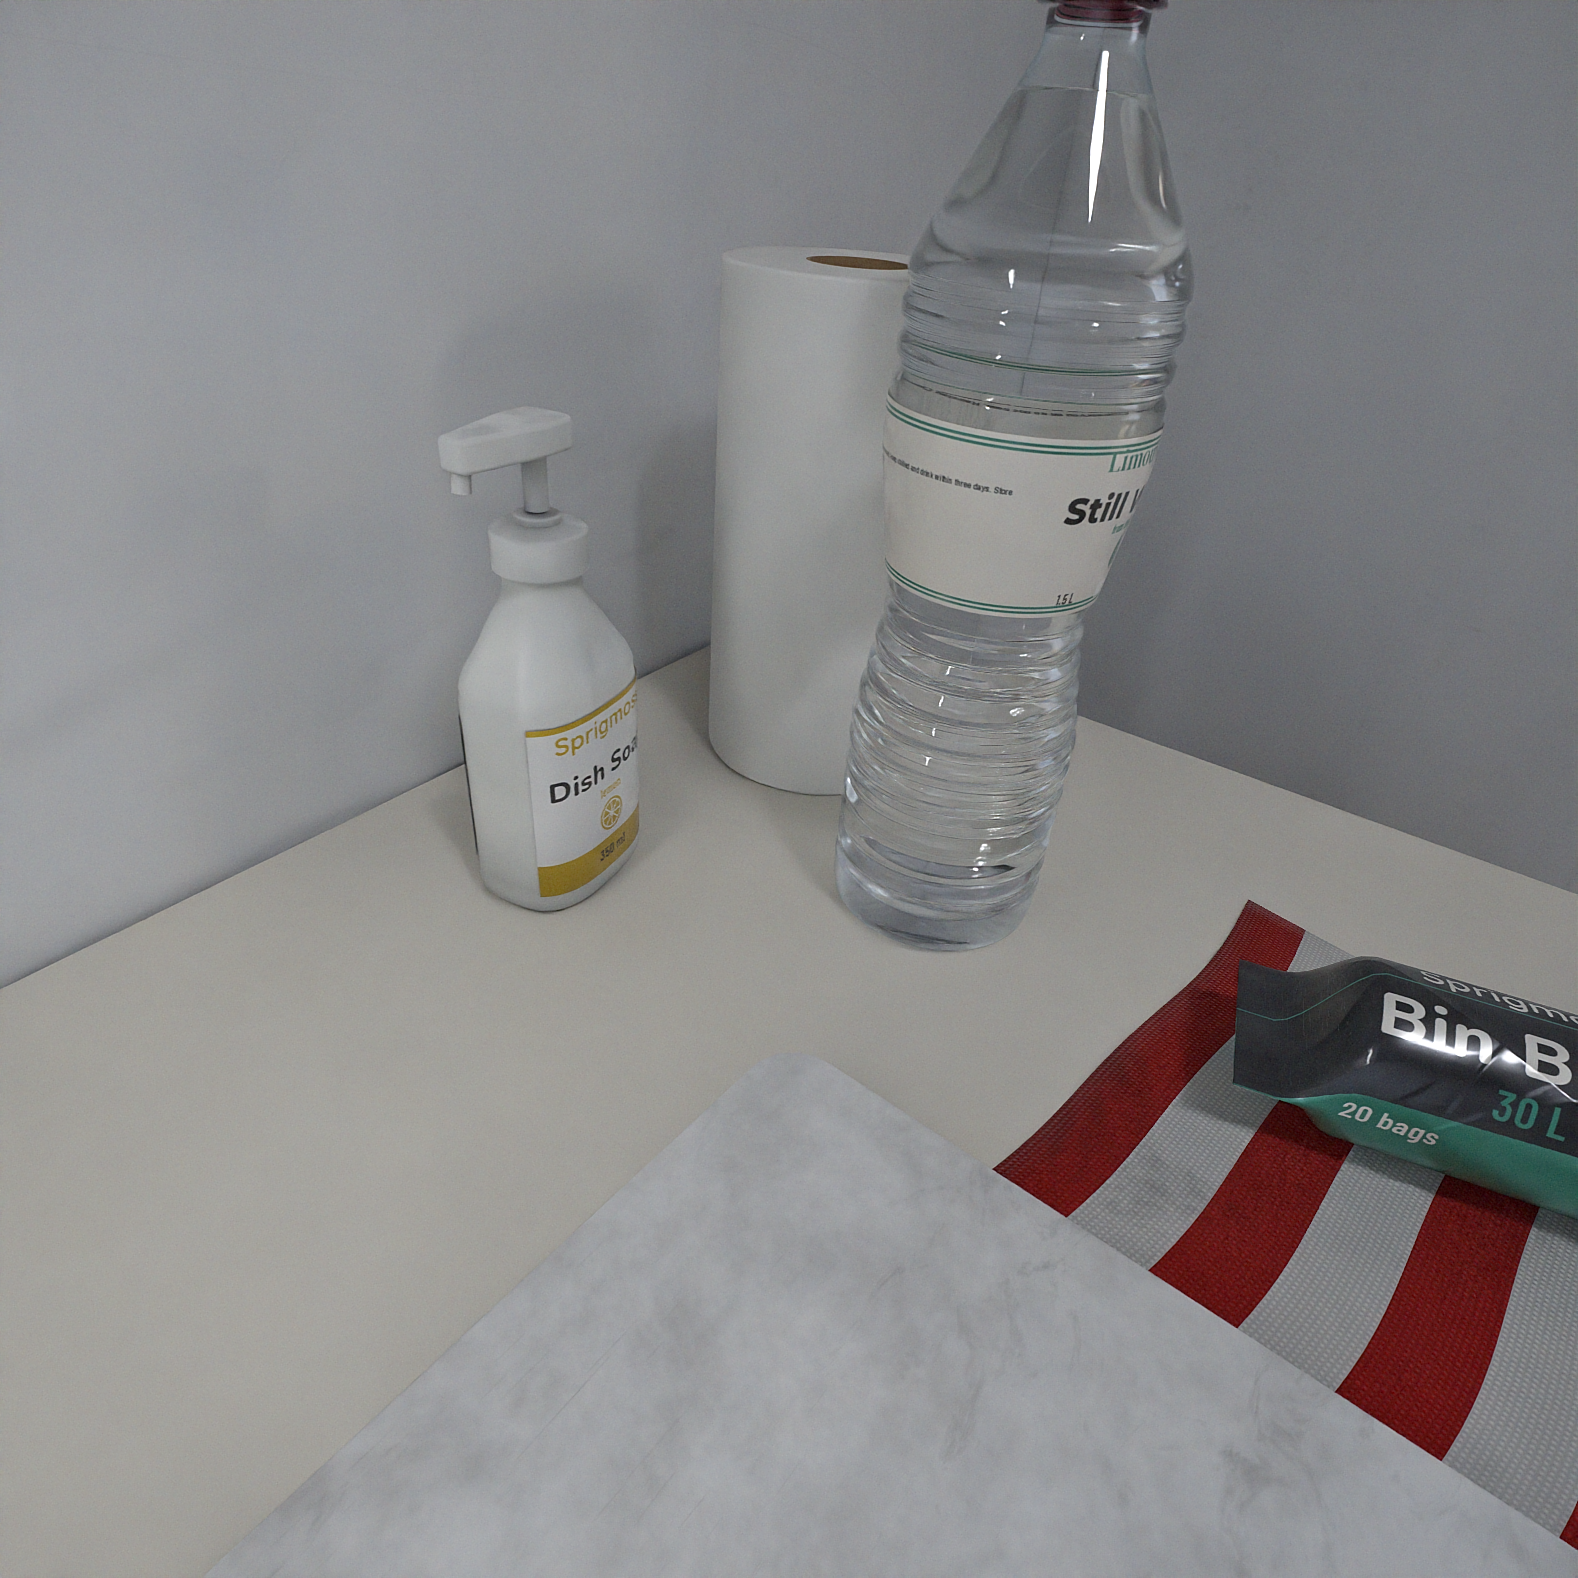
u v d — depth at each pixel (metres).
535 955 0.375
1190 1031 0.363
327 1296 0.263
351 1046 0.333
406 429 0.397
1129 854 0.455
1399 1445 0.238
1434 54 0.633
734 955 0.382
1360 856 0.466
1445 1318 0.278
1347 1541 0.221
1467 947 0.416
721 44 0.452
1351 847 0.472
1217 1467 0.232
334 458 0.377
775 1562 0.211
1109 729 0.554
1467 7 0.616
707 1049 0.342
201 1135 0.301
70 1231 0.273
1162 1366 0.250
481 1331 0.246
